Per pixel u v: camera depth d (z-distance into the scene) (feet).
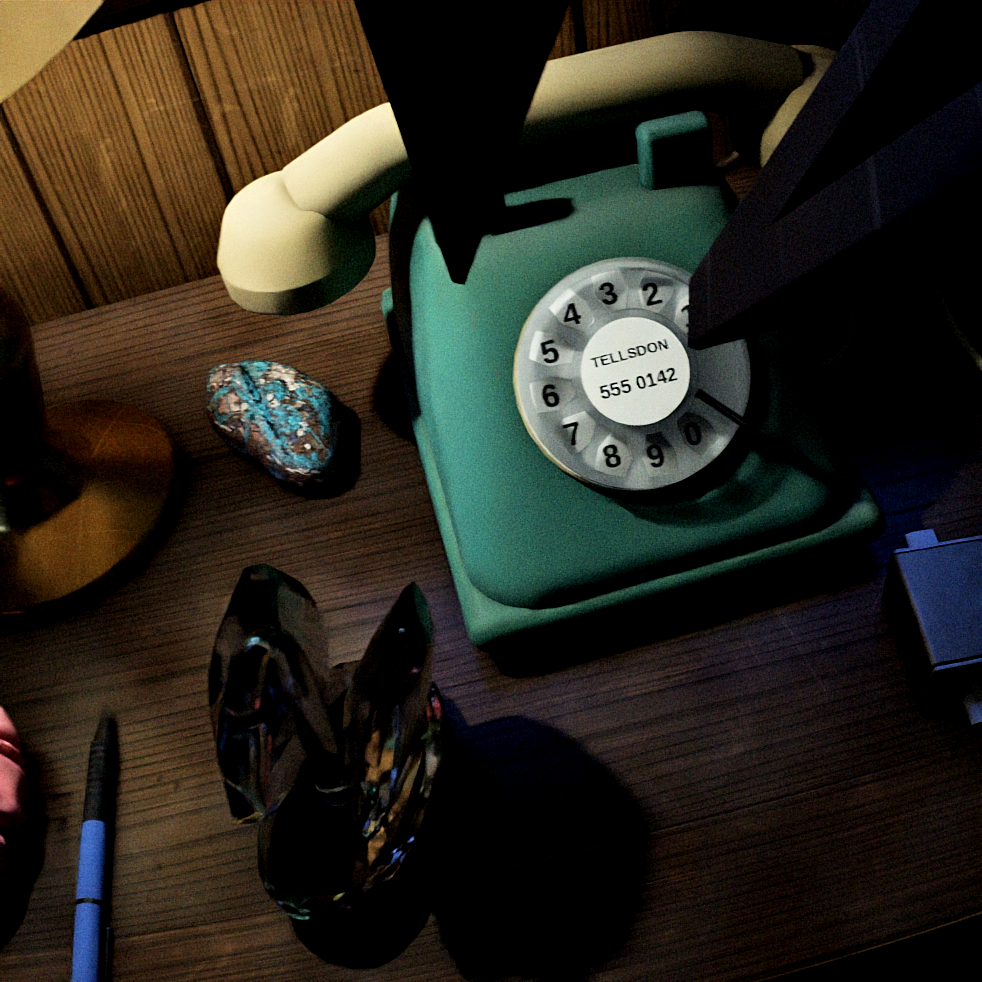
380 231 2.044
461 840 1.204
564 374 1.301
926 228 0.326
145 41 1.683
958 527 1.371
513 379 1.303
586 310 1.306
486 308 1.317
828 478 1.321
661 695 1.285
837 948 1.062
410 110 0.314
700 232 1.329
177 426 1.701
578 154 1.414
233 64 1.746
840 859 1.123
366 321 1.793
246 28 1.703
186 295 1.916
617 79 1.308
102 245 1.949
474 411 1.316
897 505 1.408
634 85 1.311
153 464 1.596
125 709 1.376
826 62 1.368
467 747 1.278
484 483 1.313
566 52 1.837
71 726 1.370
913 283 0.358
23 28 0.923
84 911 1.168
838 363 1.546
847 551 1.374
